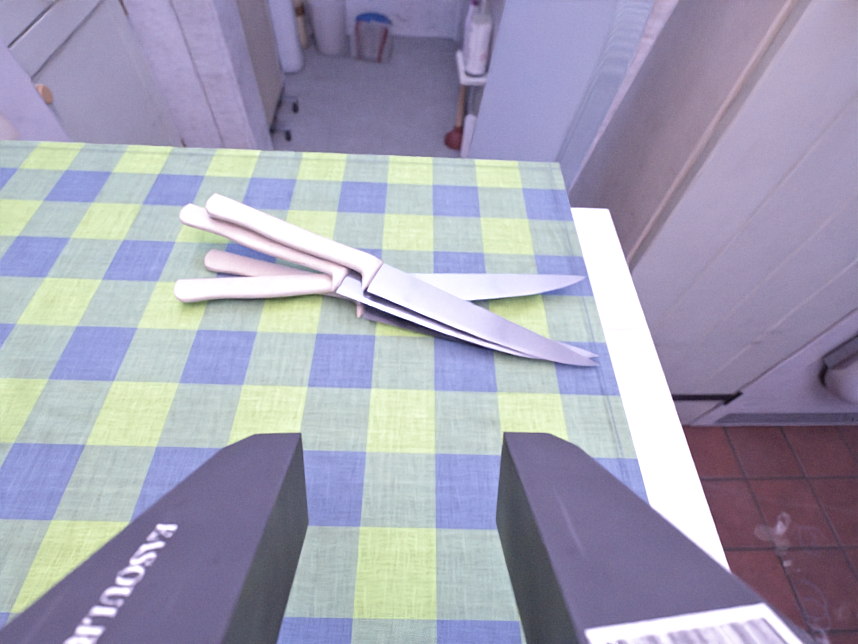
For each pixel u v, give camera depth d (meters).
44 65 0.892
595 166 0.752
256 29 1.571
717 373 0.909
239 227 0.273
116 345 0.254
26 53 0.841
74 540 0.198
